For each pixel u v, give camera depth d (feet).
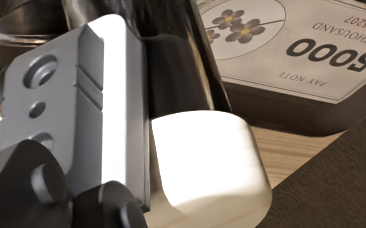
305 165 3.169
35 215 0.396
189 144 0.531
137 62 0.551
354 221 3.164
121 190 0.469
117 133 0.507
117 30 0.556
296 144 2.095
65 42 0.534
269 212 2.952
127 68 0.536
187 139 0.533
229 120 0.550
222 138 0.540
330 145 3.302
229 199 0.536
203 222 0.553
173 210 0.530
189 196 0.523
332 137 2.112
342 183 3.232
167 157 0.528
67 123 0.493
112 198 0.458
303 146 2.111
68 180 0.464
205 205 0.535
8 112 0.523
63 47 0.531
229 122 0.549
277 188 3.030
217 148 0.534
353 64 1.842
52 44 0.544
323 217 3.085
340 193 3.198
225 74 1.753
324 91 1.899
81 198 0.457
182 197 0.523
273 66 1.773
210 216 0.549
